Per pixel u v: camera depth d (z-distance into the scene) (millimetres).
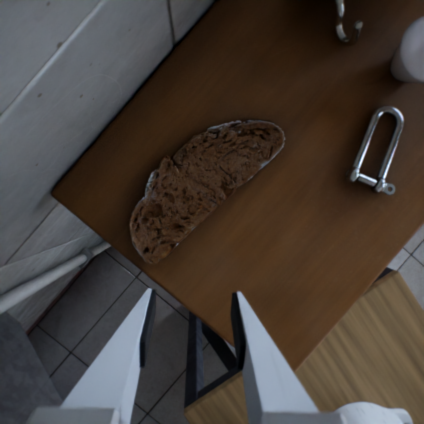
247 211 351
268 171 351
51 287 825
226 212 350
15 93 194
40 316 1059
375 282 576
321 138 352
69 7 180
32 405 463
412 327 569
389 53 352
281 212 353
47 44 187
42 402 479
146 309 133
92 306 1146
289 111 349
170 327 1161
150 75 350
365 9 349
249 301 355
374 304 565
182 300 352
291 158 351
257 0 344
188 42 342
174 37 332
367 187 356
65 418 81
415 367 572
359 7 348
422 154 357
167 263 350
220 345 1018
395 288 565
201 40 343
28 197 316
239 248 353
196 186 334
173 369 1167
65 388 1153
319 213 355
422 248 1190
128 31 249
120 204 345
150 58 318
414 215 359
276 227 353
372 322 566
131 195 346
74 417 81
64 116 261
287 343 359
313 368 564
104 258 1142
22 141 237
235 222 351
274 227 353
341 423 84
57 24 182
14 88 190
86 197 344
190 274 351
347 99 352
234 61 345
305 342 359
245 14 344
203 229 350
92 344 1151
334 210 355
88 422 80
